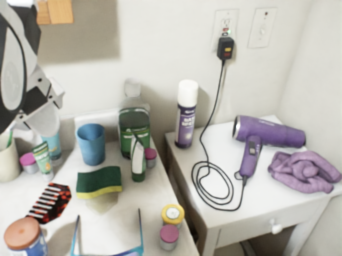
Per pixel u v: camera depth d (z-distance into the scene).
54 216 0.677
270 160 0.904
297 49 0.957
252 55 0.911
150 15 0.733
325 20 0.836
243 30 0.847
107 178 0.747
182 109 0.827
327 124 0.886
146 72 0.824
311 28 0.889
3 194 0.719
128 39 0.751
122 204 0.720
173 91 0.893
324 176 0.822
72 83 0.771
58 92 0.481
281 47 0.930
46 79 0.415
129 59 0.784
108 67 0.778
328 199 0.874
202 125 1.018
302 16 0.886
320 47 0.867
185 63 0.849
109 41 0.738
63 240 0.639
